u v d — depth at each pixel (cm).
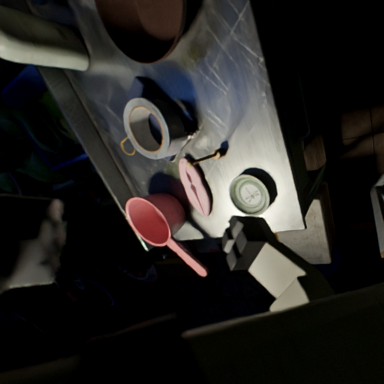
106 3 31.5
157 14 33.2
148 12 33.4
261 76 33.9
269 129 38.0
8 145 68.1
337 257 118.1
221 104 38.2
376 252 129.9
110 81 42.3
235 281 186.7
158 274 208.5
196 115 40.7
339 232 130.8
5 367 459.0
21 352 491.0
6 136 67.5
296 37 73.0
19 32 31.1
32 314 269.8
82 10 36.5
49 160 71.7
